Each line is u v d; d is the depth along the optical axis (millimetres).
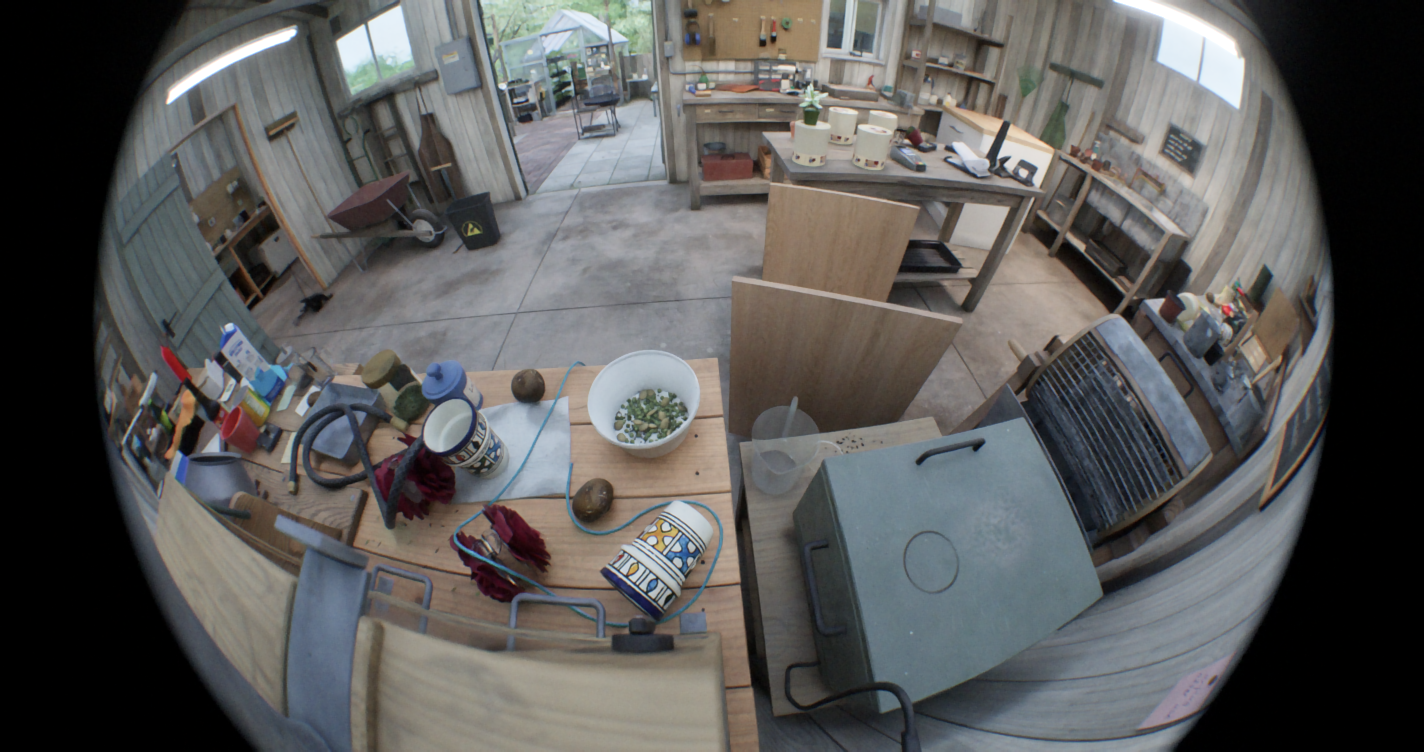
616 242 2480
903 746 117
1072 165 2029
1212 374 432
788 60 2503
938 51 2378
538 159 4114
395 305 2068
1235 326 508
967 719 229
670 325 1862
